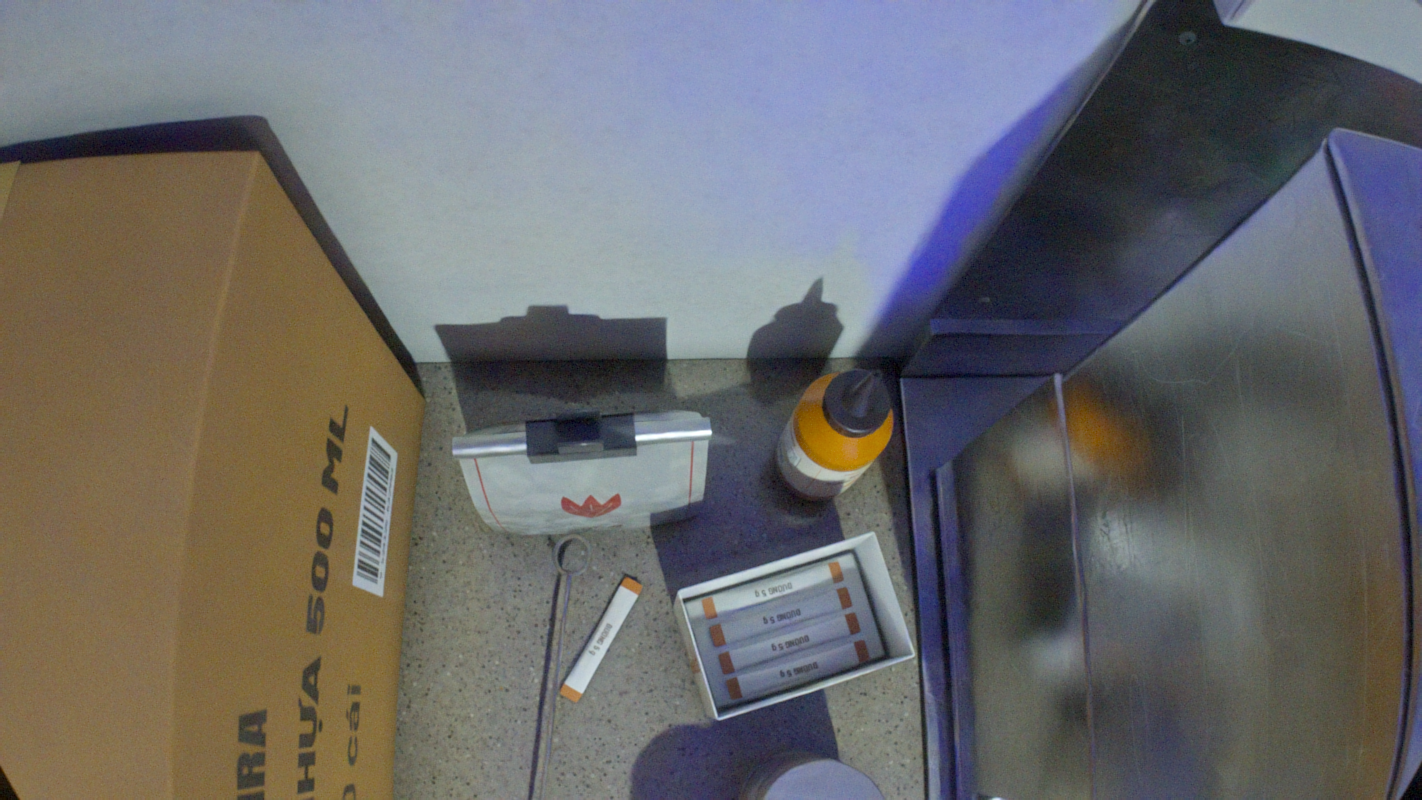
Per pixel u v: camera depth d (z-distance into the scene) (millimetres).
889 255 641
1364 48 339
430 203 552
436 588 752
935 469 806
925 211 582
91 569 355
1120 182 534
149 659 346
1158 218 577
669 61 435
